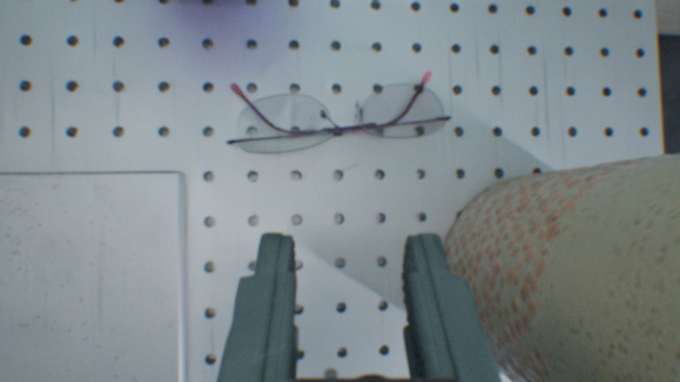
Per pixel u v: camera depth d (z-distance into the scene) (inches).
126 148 11.44
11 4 11.30
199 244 11.53
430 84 12.41
